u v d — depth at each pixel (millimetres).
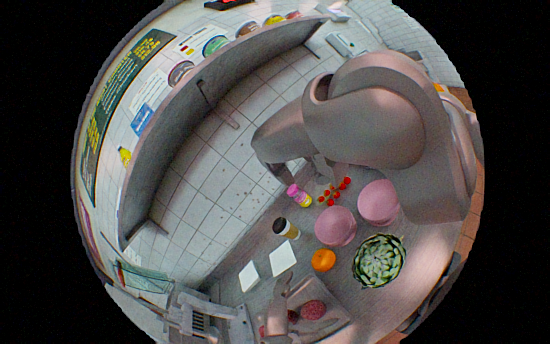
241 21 361
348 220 328
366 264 136
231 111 502
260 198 615
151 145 240
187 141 465
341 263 262
